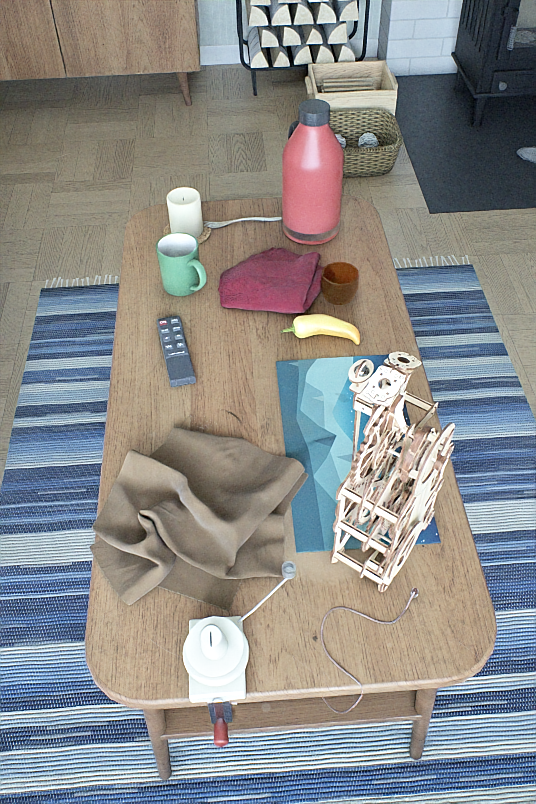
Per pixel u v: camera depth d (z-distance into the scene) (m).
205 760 1.373
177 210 1.526
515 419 1.898
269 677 0.966
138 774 1.359
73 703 1.445
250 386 1.305
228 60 3.256
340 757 1.372
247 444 1.217
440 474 1.013
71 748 1.390
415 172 2.663
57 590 1.605
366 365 0.868
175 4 2.682
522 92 2.751
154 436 1.234
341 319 1.415
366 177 2.652
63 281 2.299
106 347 2.097
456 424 1.890
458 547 1.087
